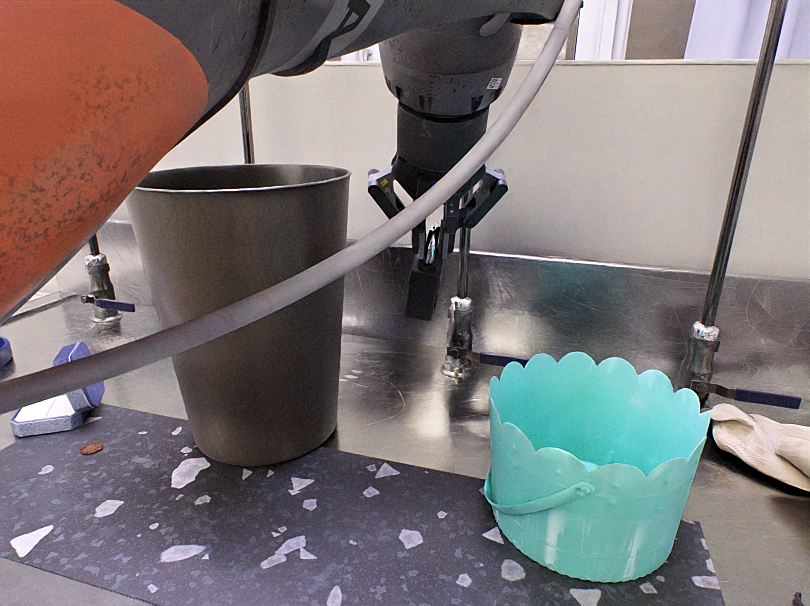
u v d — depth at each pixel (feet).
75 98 0.271
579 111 2.365
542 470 1.347
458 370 2.516
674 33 11.082
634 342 2.536
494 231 2.647
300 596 1.363
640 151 2.349
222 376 1.662
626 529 1.331
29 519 1.598
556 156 2.453
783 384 2.408
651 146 2.330
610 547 1.359
